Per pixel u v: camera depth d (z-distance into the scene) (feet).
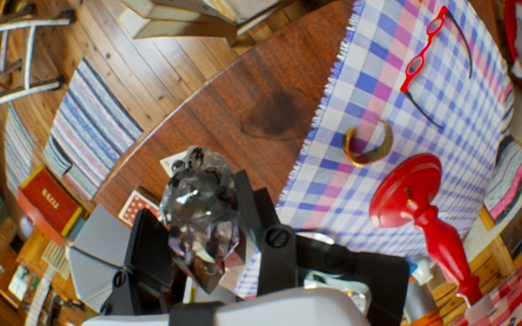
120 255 2.360
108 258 2.208
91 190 3.807
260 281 0.177
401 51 0.554
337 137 0.728
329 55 0.574
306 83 0.621
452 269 0.467
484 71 0.550
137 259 0.228
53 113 2.661
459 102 0.654
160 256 0.291
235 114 0.664
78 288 1.513
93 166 3.446
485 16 0.381
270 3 1.214
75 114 2.777
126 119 3.000
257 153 0.747
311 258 0.201
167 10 0.357
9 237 4.214
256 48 0.556
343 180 0.839
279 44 0.552
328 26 0.523
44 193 2.964
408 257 1.330
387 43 0.542
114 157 3.375
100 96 2.703
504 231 1.970
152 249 0.279
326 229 1.013
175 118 0.654
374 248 1.208
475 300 0.292
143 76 2.677
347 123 0.699
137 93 2.808
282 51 0.564
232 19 1.361
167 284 0.266
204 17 0.610
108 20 2.050
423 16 0.468
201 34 0.831
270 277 0.178
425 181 0.773
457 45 0.508
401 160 0.808
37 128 2.734
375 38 0.535
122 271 0.215
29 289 3.878
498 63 0.504
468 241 2.050
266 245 0.212
